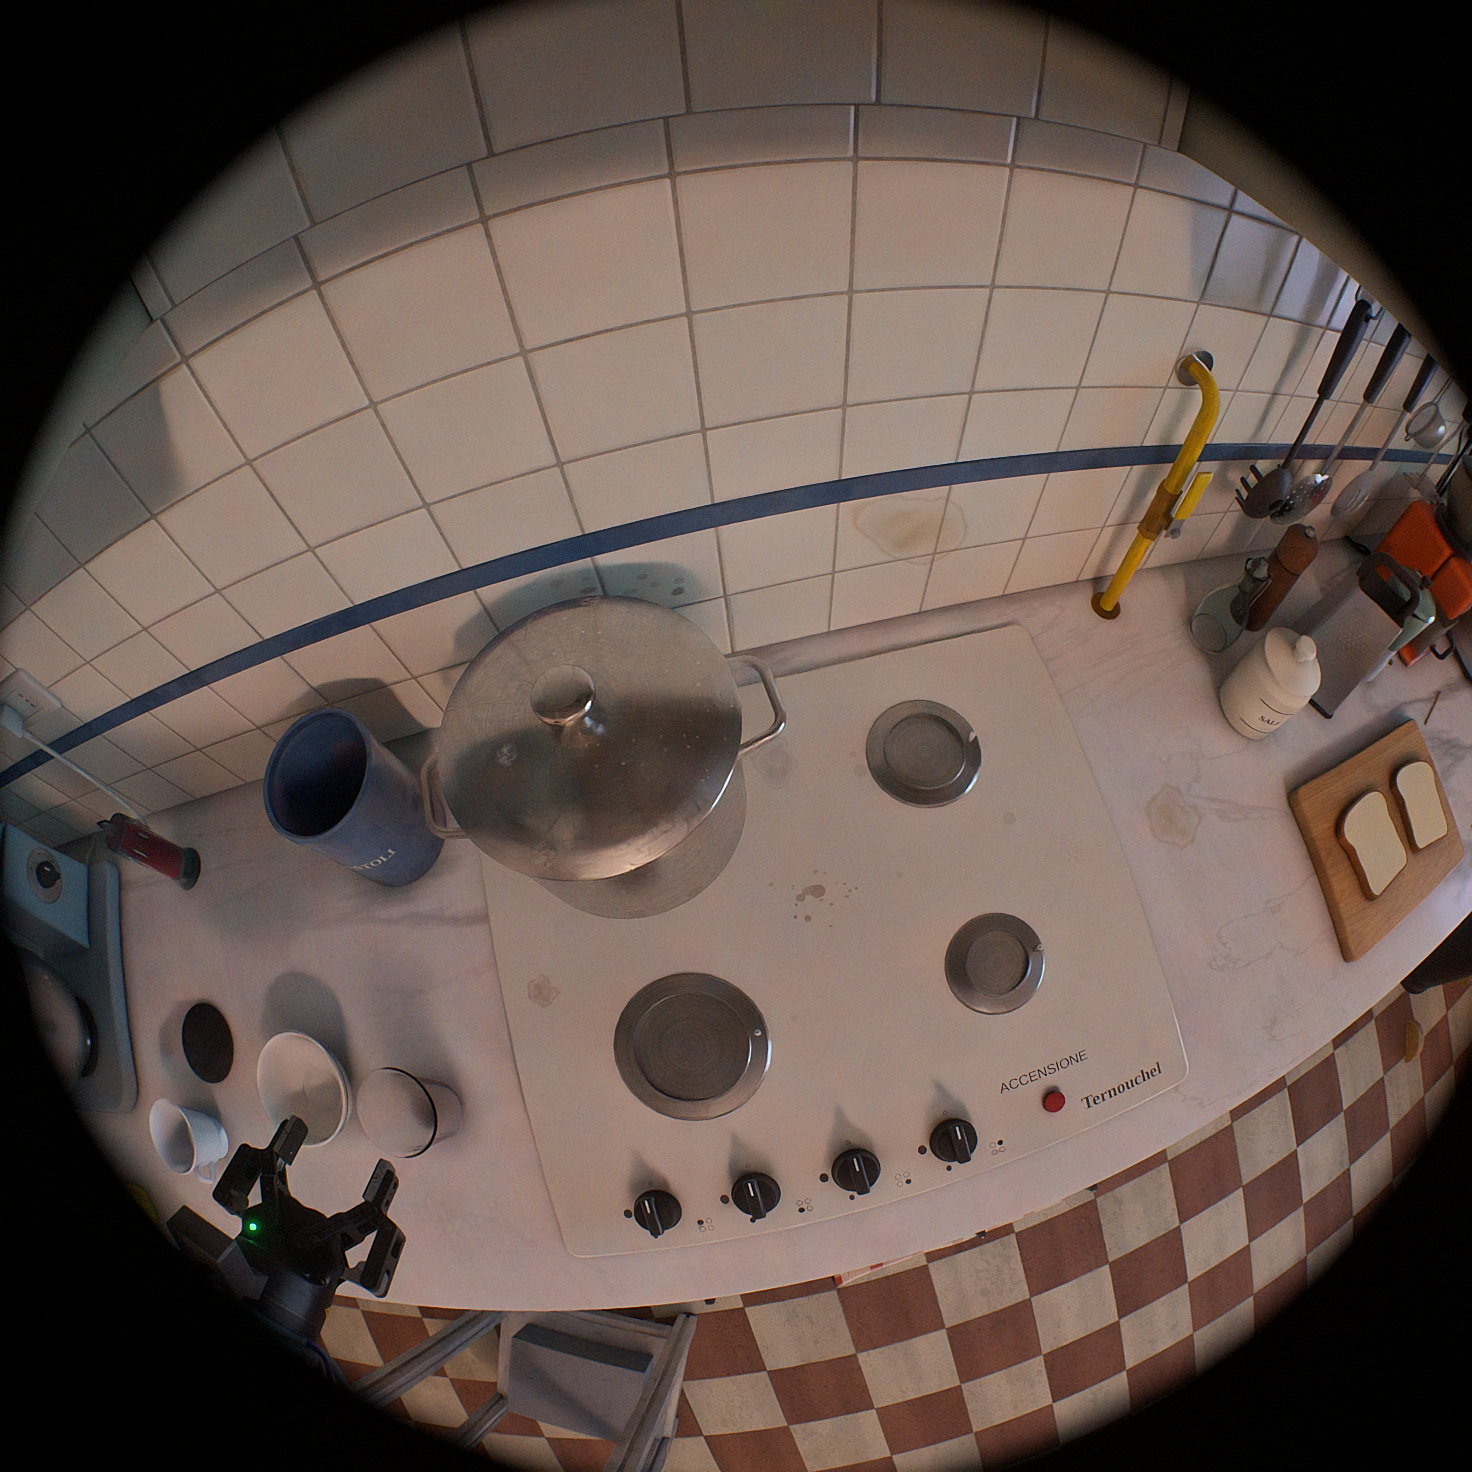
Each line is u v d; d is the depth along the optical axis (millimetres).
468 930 618
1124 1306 1033
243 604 456
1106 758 669
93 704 464
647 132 251
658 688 454
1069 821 635
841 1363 1045
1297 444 484
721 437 470
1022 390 479
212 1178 434
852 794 656
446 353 344
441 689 650
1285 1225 1044
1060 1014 559
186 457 318
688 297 359
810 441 493
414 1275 460
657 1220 468
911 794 650
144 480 312
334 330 297
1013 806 644
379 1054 563
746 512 542
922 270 367
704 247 328
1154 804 645
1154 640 726
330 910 626
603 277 331
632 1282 472
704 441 470
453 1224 491
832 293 376
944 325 412
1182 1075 520
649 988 584
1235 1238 1063
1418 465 638
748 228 322
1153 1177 1186
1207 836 627
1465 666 682
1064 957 581
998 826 637
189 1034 548
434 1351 659
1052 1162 506
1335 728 669
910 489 559
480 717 453
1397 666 704
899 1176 506
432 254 280
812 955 595
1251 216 309
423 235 267
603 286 337
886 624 742
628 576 582
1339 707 681
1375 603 531
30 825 578
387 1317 1055
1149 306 404
